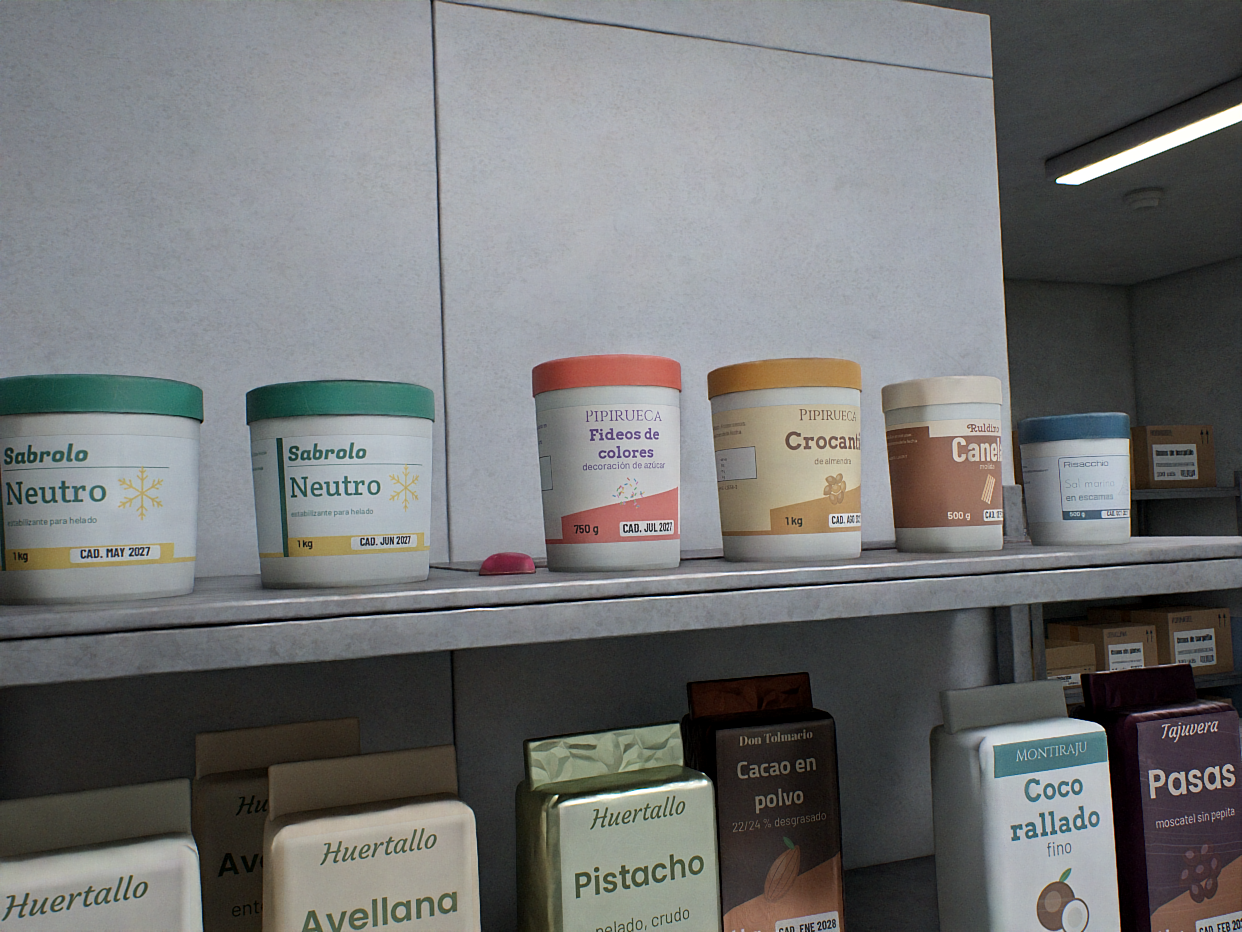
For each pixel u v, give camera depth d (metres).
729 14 1.244
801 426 0.822
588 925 0.739
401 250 1.087
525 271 1.134
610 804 0.751
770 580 0.720
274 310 1.039
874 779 1.251
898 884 1.160
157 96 1.013
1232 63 2.409
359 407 0.704
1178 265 4.438
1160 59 2.368
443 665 1.077
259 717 1.011
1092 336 4.710
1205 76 2.475
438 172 1.108
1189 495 4.185
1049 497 0.948
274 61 1.054
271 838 0.698
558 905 0.734
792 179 1.261
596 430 0.771
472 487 1.099
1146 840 0.941
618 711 1.141
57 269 0.973
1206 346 4.453
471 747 1.082
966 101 1.362
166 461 0.667
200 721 0.992
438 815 0.721
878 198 1.304
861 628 1.258
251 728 0.876
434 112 1.111
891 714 1.265
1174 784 0.955
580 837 0.742
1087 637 4.160
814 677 1.231
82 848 0.664
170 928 0.650
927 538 0.898
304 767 0.735
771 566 0.755
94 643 0.572
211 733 0.864
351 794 0.742
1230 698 4.281
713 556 0.937
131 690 0.973
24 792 0.938
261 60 1.049
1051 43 2.261
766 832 0.985
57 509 0.634
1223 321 4.382
